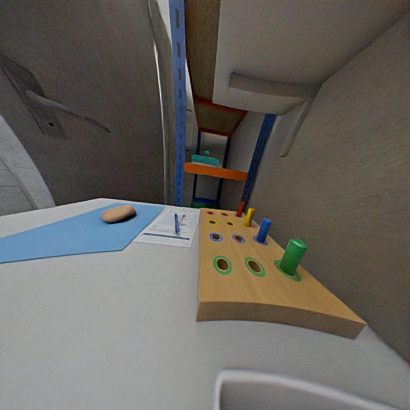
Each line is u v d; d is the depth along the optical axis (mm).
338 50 222
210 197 1345
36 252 193
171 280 160
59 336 120
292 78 255
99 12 562
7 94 347
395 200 158
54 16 437
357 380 129
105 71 550
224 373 89
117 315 128
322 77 257
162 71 957
